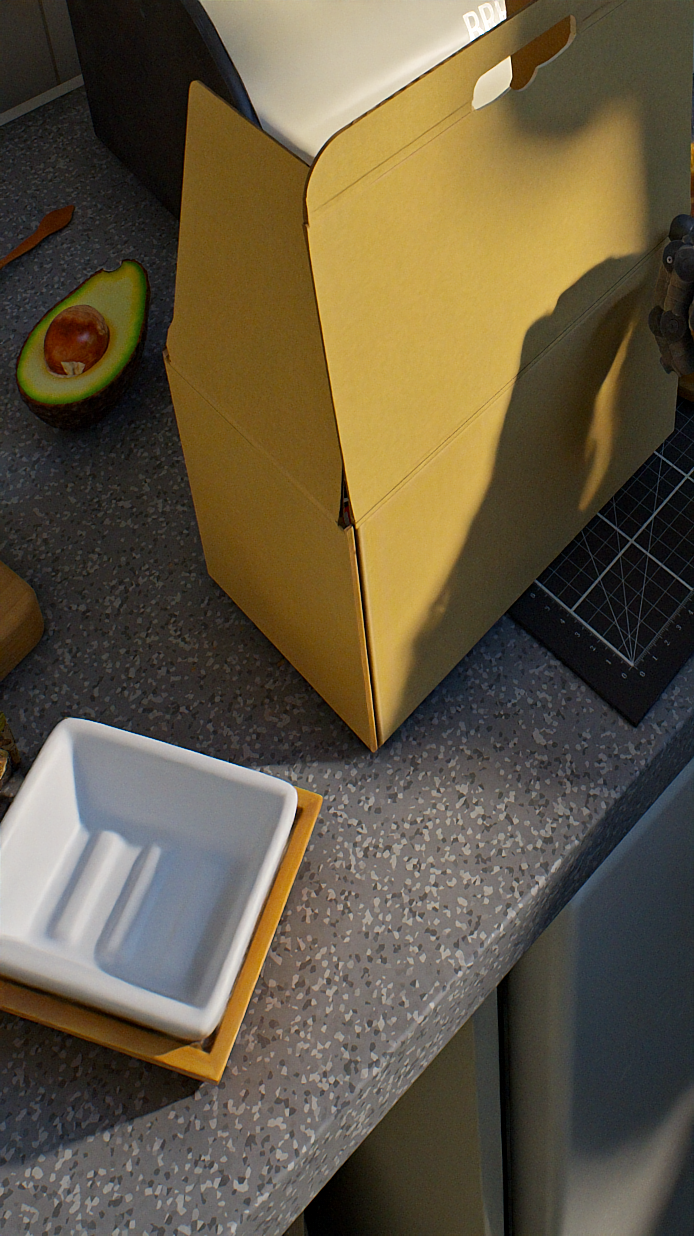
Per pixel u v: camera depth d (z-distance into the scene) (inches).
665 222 24.33
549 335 22.39
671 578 25.62
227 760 22.95
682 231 23.78
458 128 18.80
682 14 22.58
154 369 29.43
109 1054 19.64
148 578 25.55
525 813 22.38
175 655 24.38
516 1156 32.40
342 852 21.85
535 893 21.52
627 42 21.50
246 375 20.75
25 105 36.03
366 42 29.77
